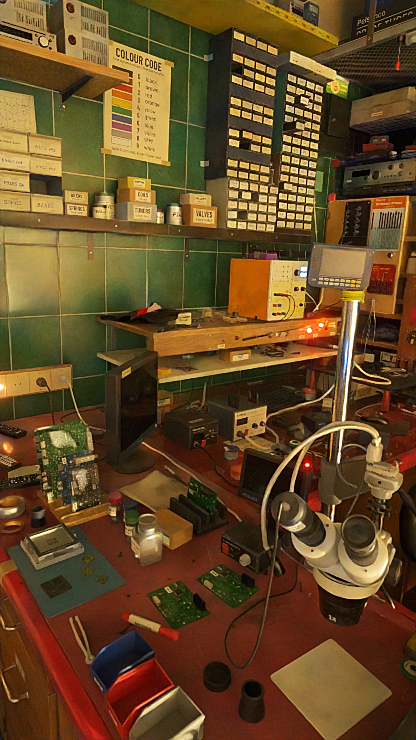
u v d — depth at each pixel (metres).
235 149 2.042
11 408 1.835
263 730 0.677
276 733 0.673
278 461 1.105
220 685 0.729
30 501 1.260
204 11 1.841
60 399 1.953
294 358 2.057
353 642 0.838
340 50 2.256
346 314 0.899
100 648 0.805
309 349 2.252
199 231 2.003
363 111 2.477
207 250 2.258
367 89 2.712
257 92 2.050
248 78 1.989
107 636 0.830
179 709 0.698
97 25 1.520
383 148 2.464
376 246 2.457
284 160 2.226
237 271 2.116
